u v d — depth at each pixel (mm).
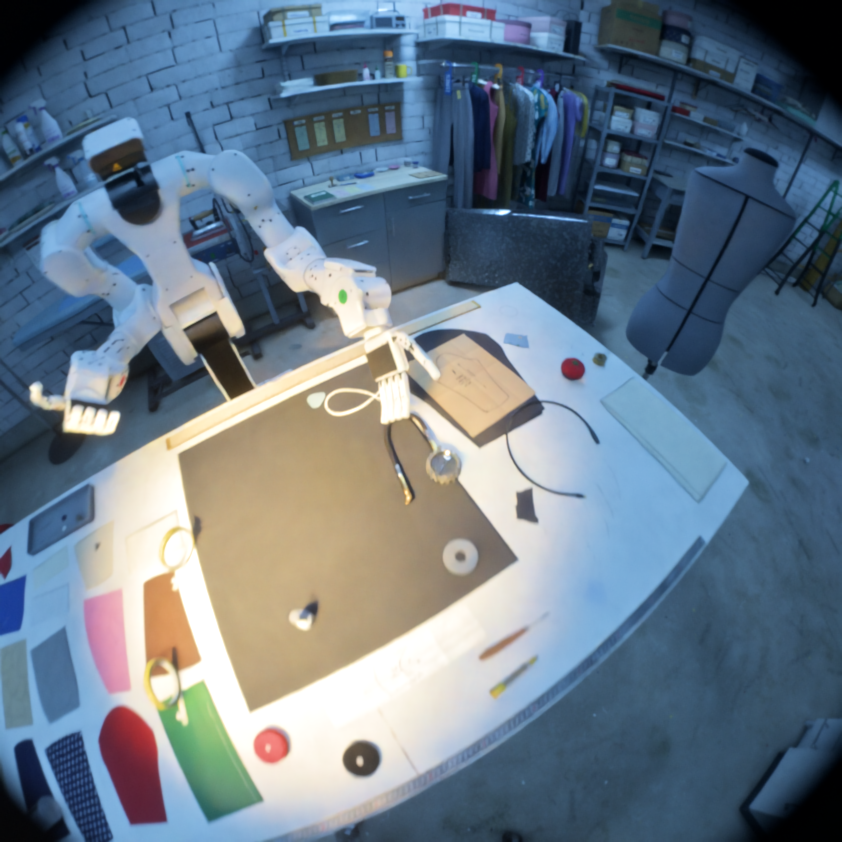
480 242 2328
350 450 748
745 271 656
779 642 1016
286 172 1911
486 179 2203
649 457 698
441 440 754
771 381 1993
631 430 739
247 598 568
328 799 370
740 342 2263
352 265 627
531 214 1734
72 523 650
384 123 1936
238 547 626
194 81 1202
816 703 777
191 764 385
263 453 754
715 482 645
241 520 660
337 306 635
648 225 3066
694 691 999
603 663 1143
